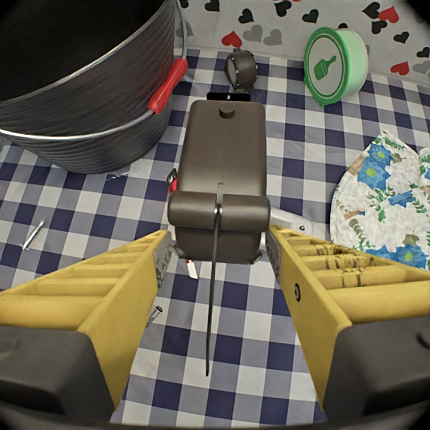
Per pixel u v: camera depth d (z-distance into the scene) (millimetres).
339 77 389
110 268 72
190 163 104
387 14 369
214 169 103
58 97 223
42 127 258
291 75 494
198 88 486
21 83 402
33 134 243
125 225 403
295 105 470
